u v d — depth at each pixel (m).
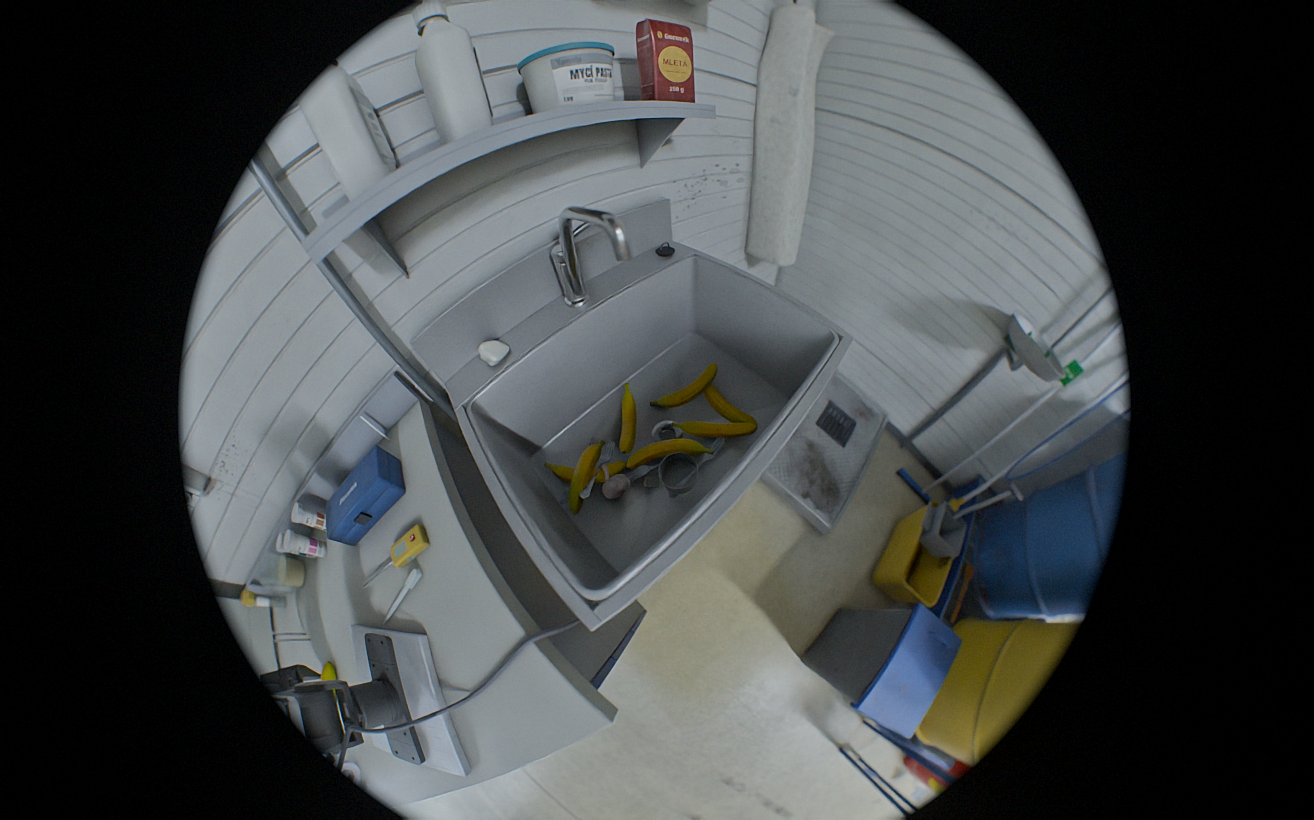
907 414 1.054
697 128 0.410
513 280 0.419
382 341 0.268
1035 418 0.372
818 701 0.582
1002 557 0.379
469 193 0.265
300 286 0.130
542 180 0.333
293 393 0.177
